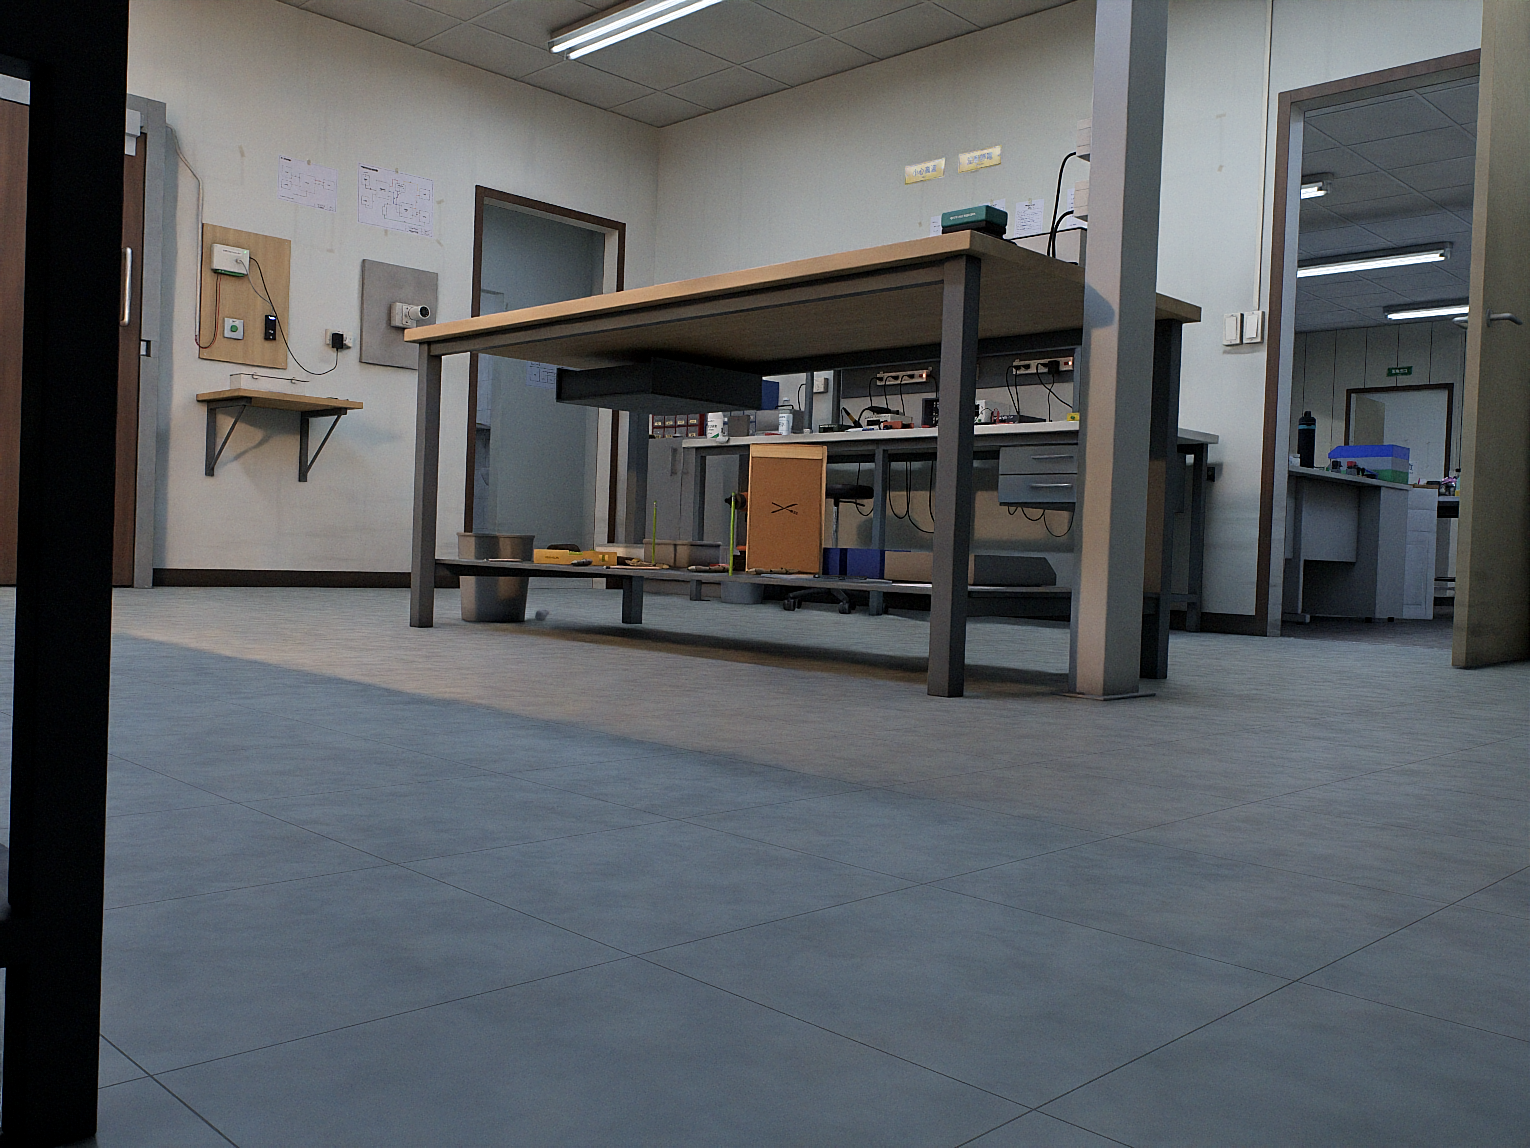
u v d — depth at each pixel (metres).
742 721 2.003
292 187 6.129
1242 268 5.166
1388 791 1.586
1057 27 5.779
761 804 1.357
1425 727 2.264
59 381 0.544
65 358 0.545
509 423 9.605
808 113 6.835
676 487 7.070
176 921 0.878
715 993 0.777
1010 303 2.890
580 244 9.992
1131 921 0.967
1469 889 1.105
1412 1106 0.651
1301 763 1.788
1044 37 5.825
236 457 5.994
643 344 3.683
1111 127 2.535
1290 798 1.512
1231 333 5.156
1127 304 2.537
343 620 3.977
